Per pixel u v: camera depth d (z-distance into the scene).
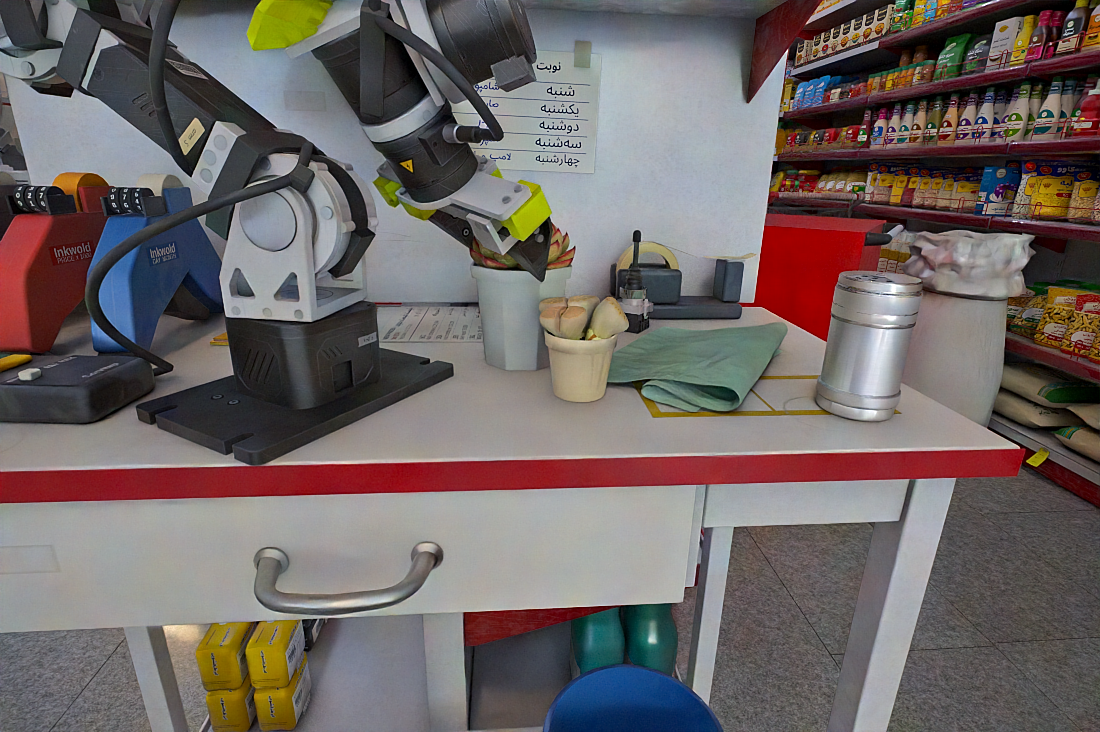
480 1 0.300
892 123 2.949
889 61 3.379
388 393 0.403
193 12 0.582
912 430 0.383
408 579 0.332
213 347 0.525
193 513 0.339
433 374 0.442
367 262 0.676
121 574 0.348
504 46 0.313
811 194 3.030
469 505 0.352
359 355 0.404
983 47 2.391
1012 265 2.015
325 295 0.400
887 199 3.088
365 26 0.295
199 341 0.542
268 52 0.599
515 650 1.141
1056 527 1.820
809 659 1.306
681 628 1.387
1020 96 2.221
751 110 0.657
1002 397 2.330
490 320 0.473
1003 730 1.147
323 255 0.357
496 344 0.477
